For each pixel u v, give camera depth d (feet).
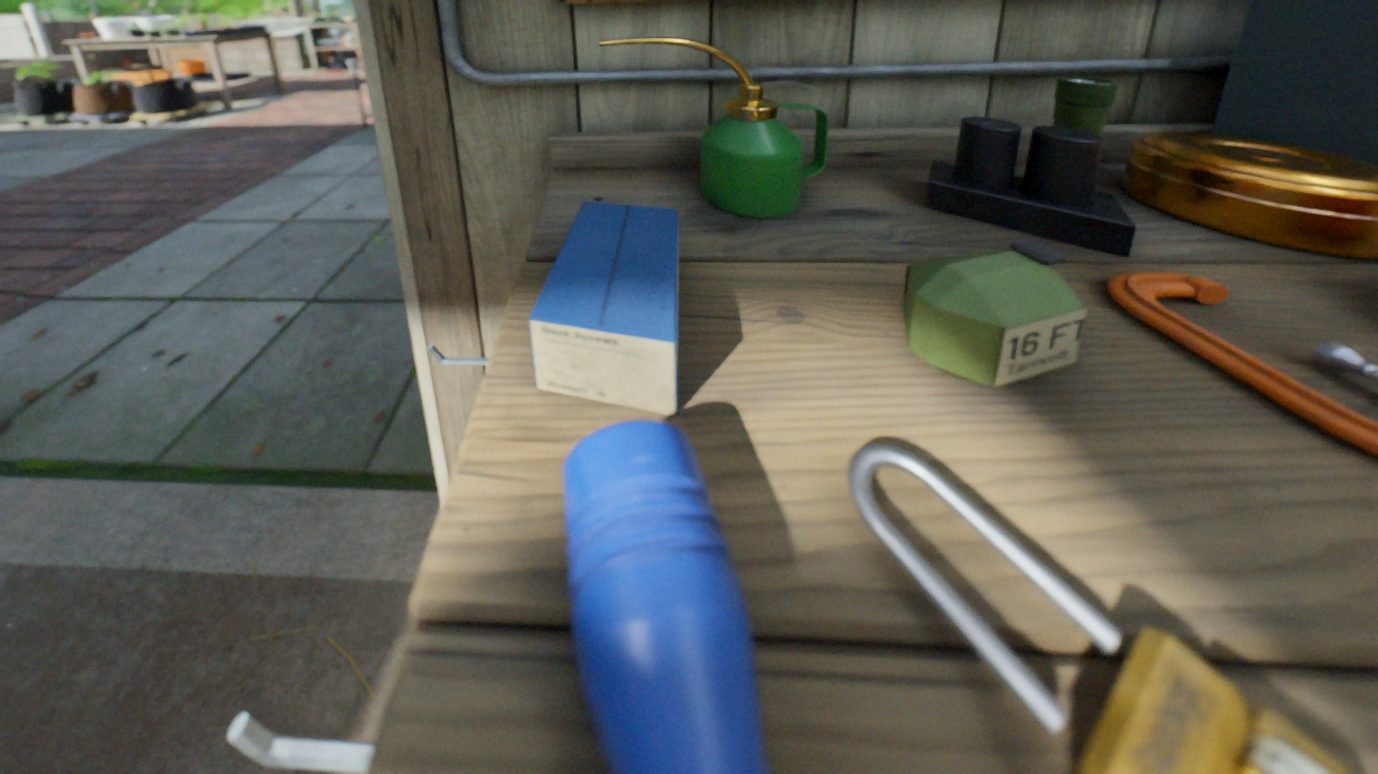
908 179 1.173
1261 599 0.364
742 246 0.891
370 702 1.574
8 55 16.498
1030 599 0.369
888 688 0.324
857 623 0.359
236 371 3.024
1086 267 0.792
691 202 1.084
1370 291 0.710
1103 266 0.793
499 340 0.666
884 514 0.431
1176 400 0.538
